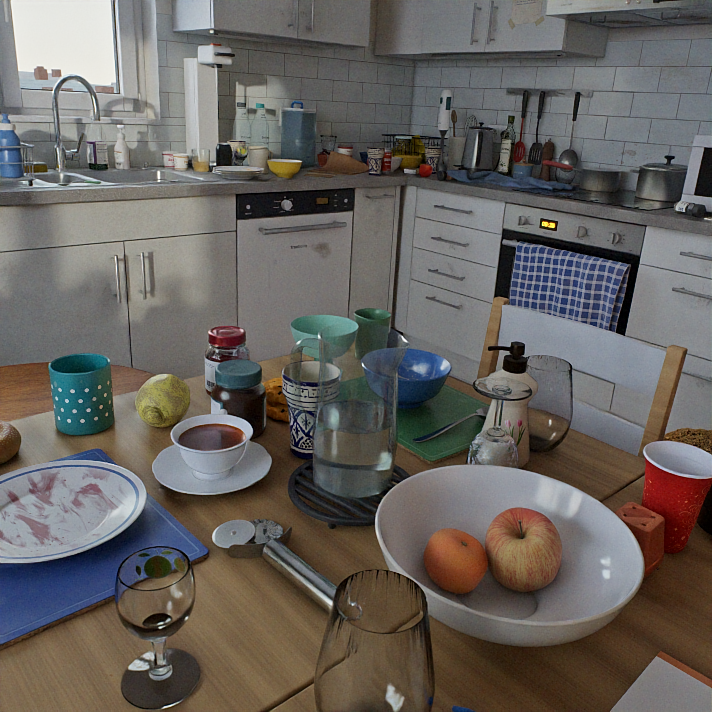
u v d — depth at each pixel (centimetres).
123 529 71.4
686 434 210.4
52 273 221.4
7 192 202.0
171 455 88.8
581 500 71.6
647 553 69.5
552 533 65.3
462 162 333.2
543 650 62.0
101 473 82.5
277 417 102.7
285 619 64.0
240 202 259.4
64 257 222.4
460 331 308.8
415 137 348.8
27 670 56.9
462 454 96.4
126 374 187.6
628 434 125.4
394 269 326.3
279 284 283.5
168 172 276.0
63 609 63.0
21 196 204.9
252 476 85.2
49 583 66.1
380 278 321.8
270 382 106.9
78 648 59.5
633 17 253.7
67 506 77.3
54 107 250.7
